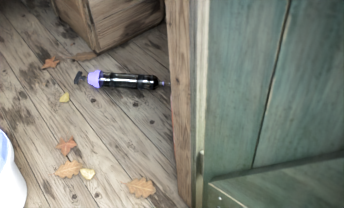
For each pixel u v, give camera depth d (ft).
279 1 1.172
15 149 4.056
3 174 2.954
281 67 1.334
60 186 3.596
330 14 1.077
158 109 4.157
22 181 3.518
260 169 1.797
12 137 4.202
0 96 4.799
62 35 5.671
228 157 1.993
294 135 1.509
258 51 1.366
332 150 1.408
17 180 3.354
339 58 1.144
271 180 1.733
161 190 3.379
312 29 1.149
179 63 2.001
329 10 1.071
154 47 5.048
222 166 2.102
